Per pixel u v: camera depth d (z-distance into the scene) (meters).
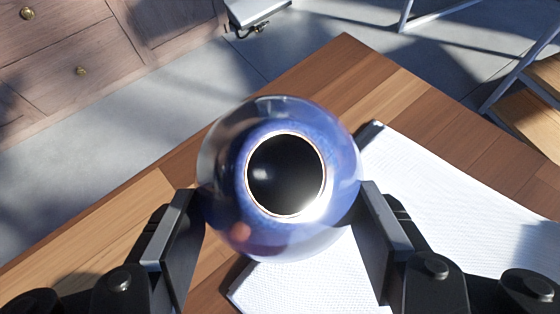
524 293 0.060
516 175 0.242
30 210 1.105
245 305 0.208
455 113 0.276
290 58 1.379
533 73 0.909
